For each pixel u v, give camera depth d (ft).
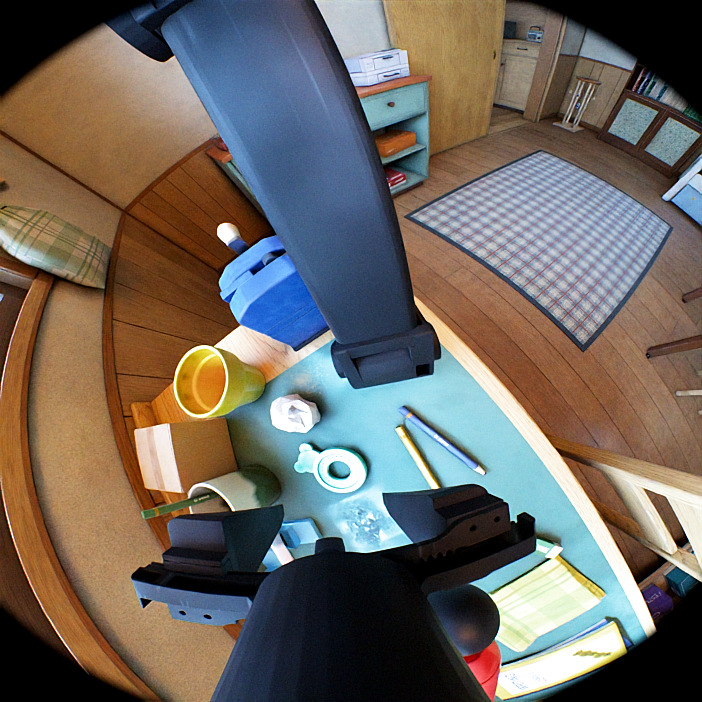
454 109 2.919
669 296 1.932
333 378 0.929
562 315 2.645
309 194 0.214
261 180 0.196
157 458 0.697
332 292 0.329
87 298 1.235
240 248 0.647
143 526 0.681
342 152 0.175
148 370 1.463
